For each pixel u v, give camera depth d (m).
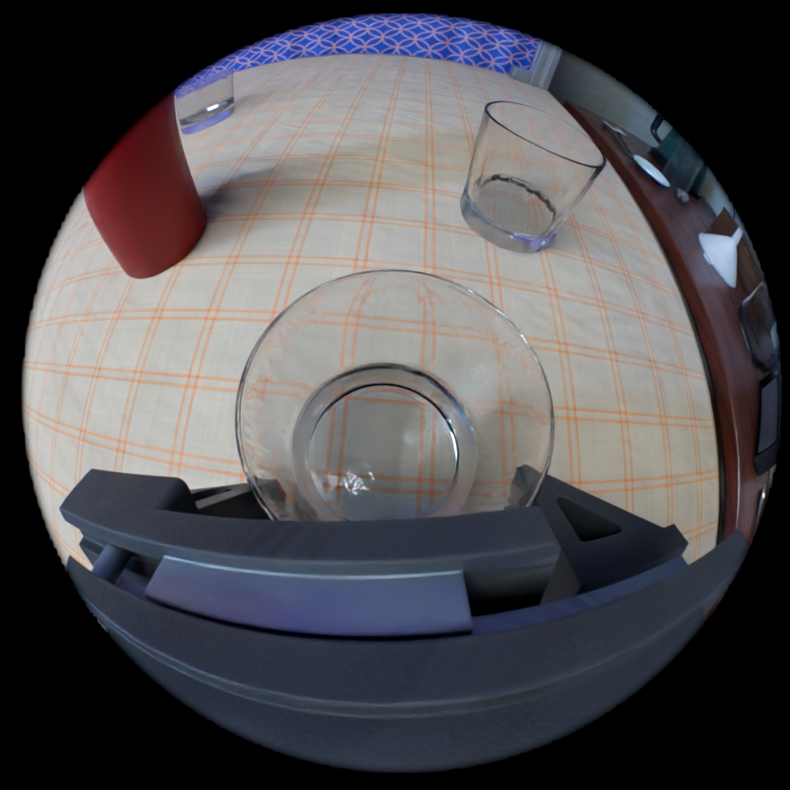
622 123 0.602
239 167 0.225
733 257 0.299
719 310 0.297
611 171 0.303
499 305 0.197
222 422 0.155
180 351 0.165
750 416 0.247
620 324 0.207
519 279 0.207
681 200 0.392
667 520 0.162
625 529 0.061
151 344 0.164
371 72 0.341
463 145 0.263
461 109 0.301
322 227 0.204
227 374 0.164
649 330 0.210
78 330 0.160
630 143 0.471
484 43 0.353
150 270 0.173
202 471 0.146
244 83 0.326
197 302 0.176
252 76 0.344
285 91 0.298
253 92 0.301
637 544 0.056
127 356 0.159
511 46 0.339
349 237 0.203
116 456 0.140
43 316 0.157
